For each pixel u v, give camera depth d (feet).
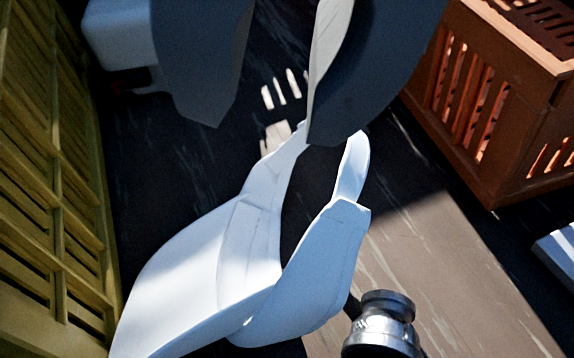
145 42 1.593
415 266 1.192
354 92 0.425
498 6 1.872
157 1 0.349
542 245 1.120
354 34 0.423
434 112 1.416
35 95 1.211
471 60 1.128
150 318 1.061
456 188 1.343
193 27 0.369
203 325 0.726
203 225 1.266
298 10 2.164
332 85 0.442
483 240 1.217
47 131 1.200
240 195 1.294
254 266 1.238
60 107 1.394
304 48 1.940
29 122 1.045
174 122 1.721
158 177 1.535
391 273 1.187
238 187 1.458
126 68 1.676
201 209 1.416
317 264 0.725
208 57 0.400
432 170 1.400
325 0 0.573
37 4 1.596
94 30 1.534
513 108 0.980
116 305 1.123
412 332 0.919
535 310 1.076
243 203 1.290
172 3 0.349
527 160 1.058
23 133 1.049
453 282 1.148
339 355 1.065
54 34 1.605
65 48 1.755
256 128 1.637
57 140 1.199
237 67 0.452
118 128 1.741
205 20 0.361
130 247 1.354
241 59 0.478
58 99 1.342
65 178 1.202
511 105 0.983
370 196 1.364
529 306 1.084
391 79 0.403
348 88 0.420
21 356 0.696
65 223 1.072
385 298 1.004
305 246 0.713
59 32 1.698
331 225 0.725
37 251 0.845
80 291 1.006
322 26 0.545
